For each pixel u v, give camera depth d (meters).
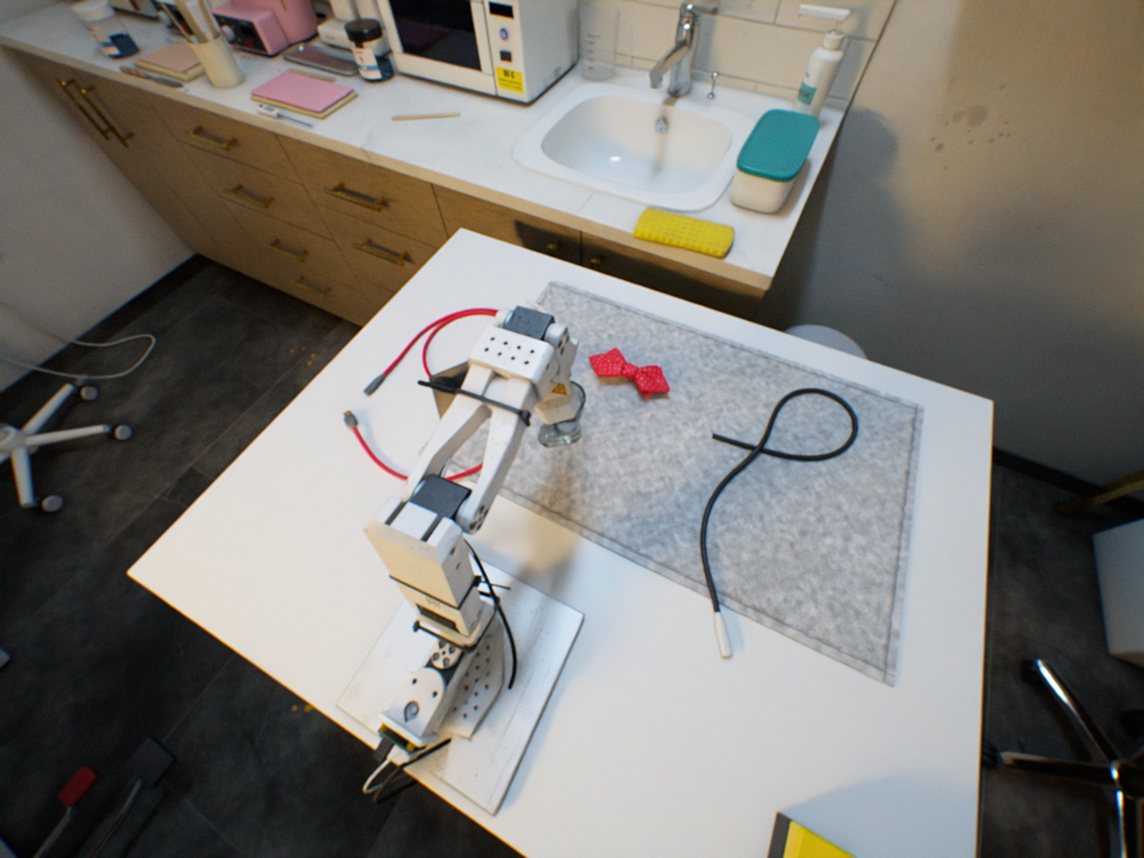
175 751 1.131
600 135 1.070
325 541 0.522
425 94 1.040
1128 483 1.205
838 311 1.340
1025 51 0.787
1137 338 1.035
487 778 0.398
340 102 1.011
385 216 1.106
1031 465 1.422
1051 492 1.429
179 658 1.239
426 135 0.947
